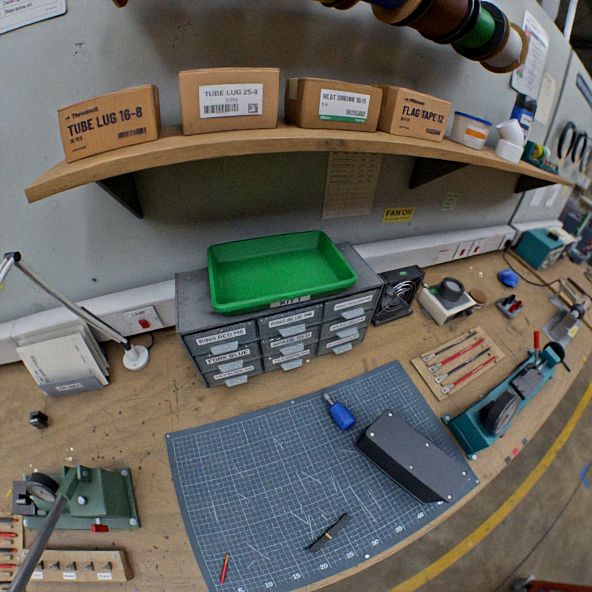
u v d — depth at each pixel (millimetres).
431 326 711
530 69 495
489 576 602
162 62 272
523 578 514
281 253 542
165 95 315
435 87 484
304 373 569
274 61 348
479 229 967
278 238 526
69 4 116
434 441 461
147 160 218
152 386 487
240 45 306
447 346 653
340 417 463
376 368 592
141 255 491
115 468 335
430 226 840
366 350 632
